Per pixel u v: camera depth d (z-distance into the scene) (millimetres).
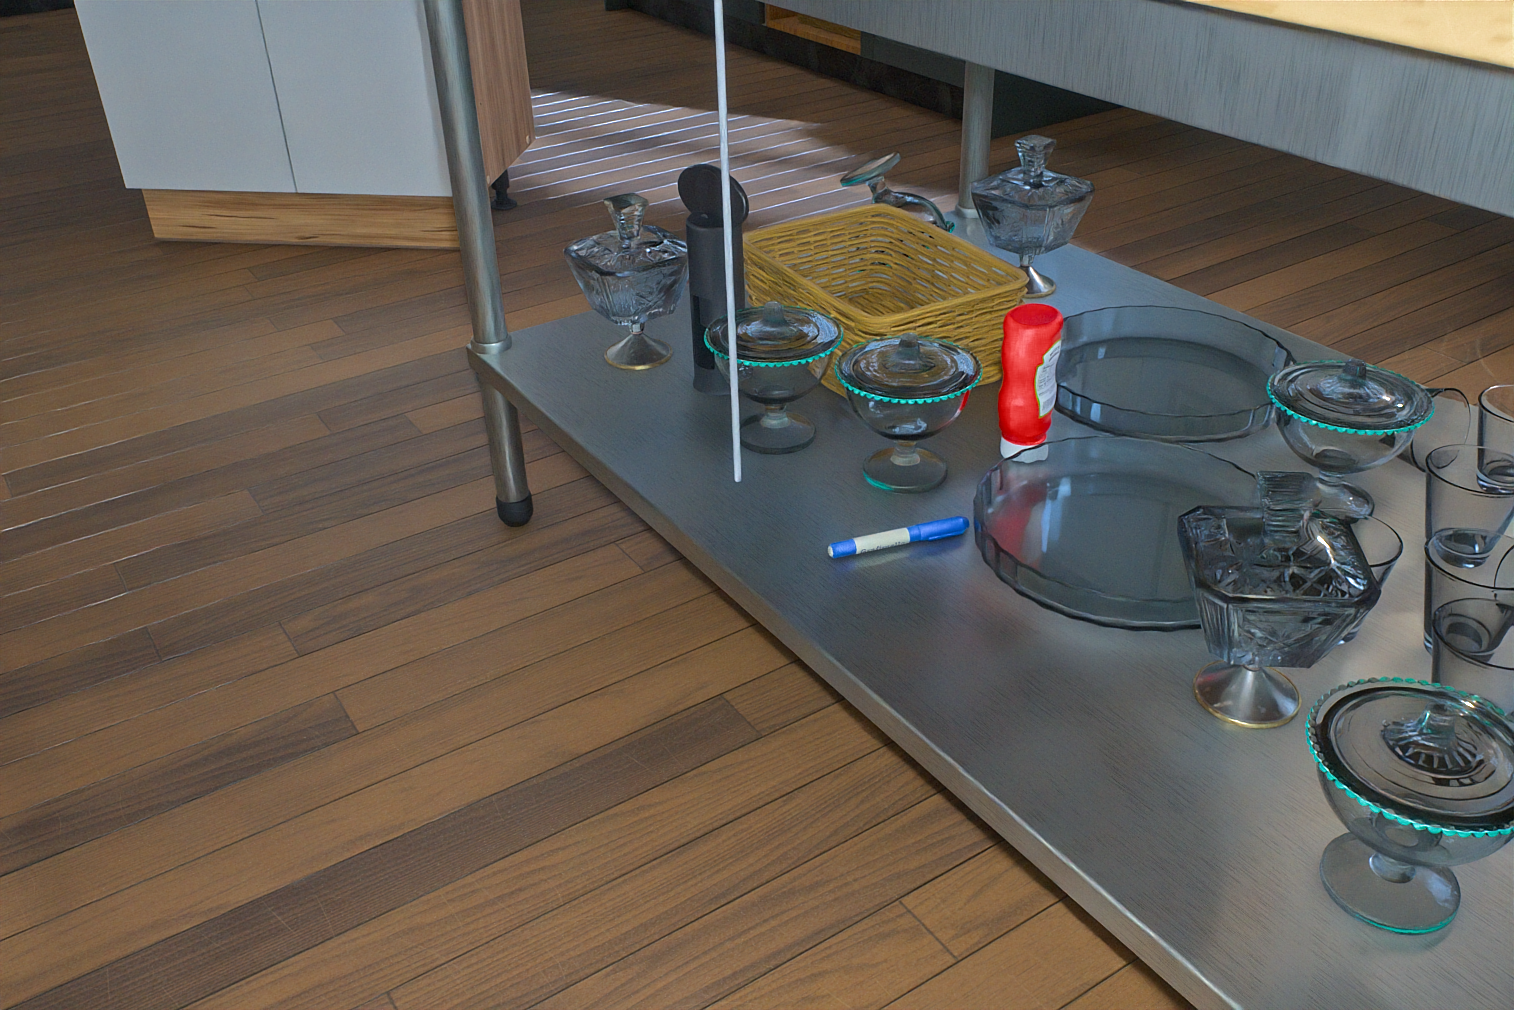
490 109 2548
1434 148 555
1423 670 1072
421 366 2177
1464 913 866
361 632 1574
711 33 4058
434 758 1388
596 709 1445
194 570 1695
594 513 1782
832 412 1470
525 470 1734
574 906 1216
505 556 1701
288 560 1708
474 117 1490
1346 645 1102
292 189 2548
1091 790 970
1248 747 1003
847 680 1094
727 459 1390
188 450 1961
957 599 1171
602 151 3122
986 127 1907
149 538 1761
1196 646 1106
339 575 1676
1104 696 1057
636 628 1565
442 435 1977
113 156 3200
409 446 1952
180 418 2047
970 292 1570
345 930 1200
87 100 3642
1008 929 1180
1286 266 2425
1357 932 856
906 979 1138
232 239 2679
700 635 1551
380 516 1791
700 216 1430
